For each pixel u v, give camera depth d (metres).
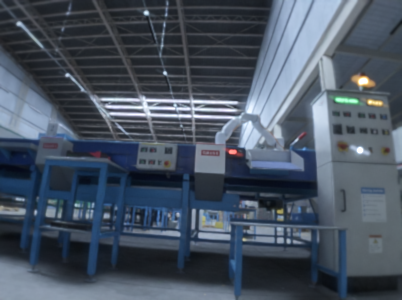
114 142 2.179
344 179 1.651
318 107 1.944
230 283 1.687
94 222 1.559
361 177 1.645
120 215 1.955
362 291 1.493
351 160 1.678
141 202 2.148
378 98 1.772
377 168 1.650
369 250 1.525
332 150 1.704
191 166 2.081
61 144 2.034
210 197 2.113
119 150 2.161
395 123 11.102
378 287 1.488
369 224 1.566
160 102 24.375
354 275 1.497
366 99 1.773
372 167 1.655
